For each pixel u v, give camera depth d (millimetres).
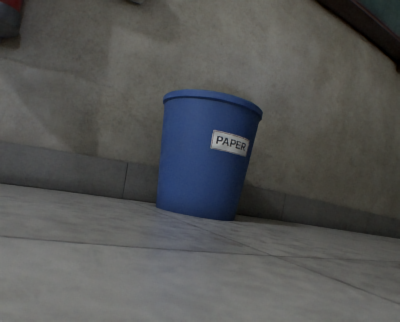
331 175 1257
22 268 176
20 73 724
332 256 441
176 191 718
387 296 246
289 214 1171
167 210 738
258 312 172
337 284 267
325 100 1176
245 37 974
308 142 1168
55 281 167
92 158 834
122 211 566
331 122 1210
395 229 1563
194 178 698
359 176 1347
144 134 893
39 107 761
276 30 1022
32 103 752
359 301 220
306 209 1208
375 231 1467
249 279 241
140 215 551
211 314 159
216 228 548
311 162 1192
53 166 794
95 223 384
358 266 386
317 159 1205
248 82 1008
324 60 1143
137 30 826
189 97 677
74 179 823
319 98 1160
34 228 292
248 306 179
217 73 955
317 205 1233
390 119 1404
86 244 266
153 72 869
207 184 698
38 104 758
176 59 890
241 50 976
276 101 1070
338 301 213
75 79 785
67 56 764
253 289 215
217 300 182
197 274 232
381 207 1475
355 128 1285
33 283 157
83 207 527
